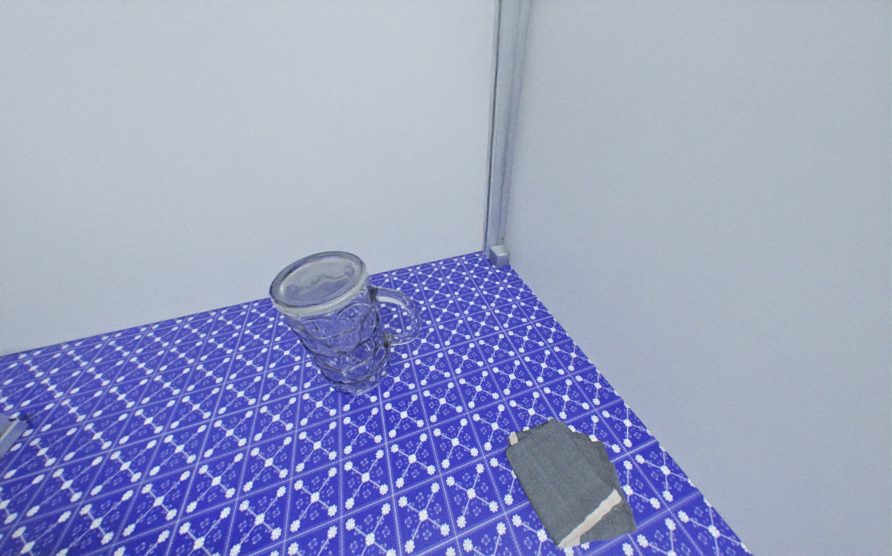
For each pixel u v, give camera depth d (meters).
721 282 0.243
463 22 0.404
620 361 0.380
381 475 0.328
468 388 0.411
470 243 0.668
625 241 0.328
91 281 0.449
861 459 0.188
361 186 0.499
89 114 0.338
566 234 0.427
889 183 0.154
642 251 0.309
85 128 0.344
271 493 0.317
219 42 0.337
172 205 0.423
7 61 0.296
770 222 0.204
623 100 0.290
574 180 0.384
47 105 0.323
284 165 0.440
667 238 0.279
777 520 0.244
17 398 0.413
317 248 0.545
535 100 0.424
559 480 0.304
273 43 0.353
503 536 0.285
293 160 0.439
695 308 0.269
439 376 0.427
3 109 0.314
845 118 0.162
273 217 0.482
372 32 0.378
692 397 0.293
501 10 0.390
